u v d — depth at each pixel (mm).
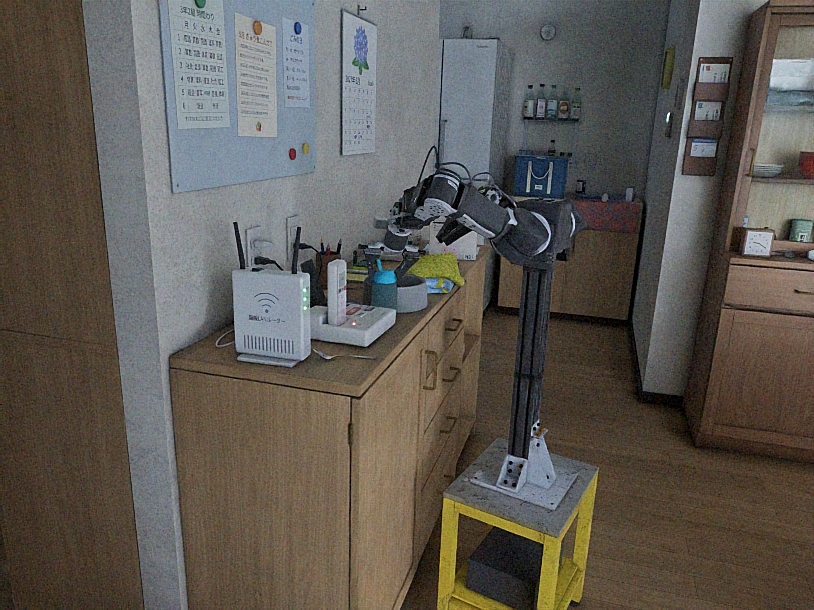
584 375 3738
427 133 3180
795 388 2723
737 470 2746
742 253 2685
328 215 2102
